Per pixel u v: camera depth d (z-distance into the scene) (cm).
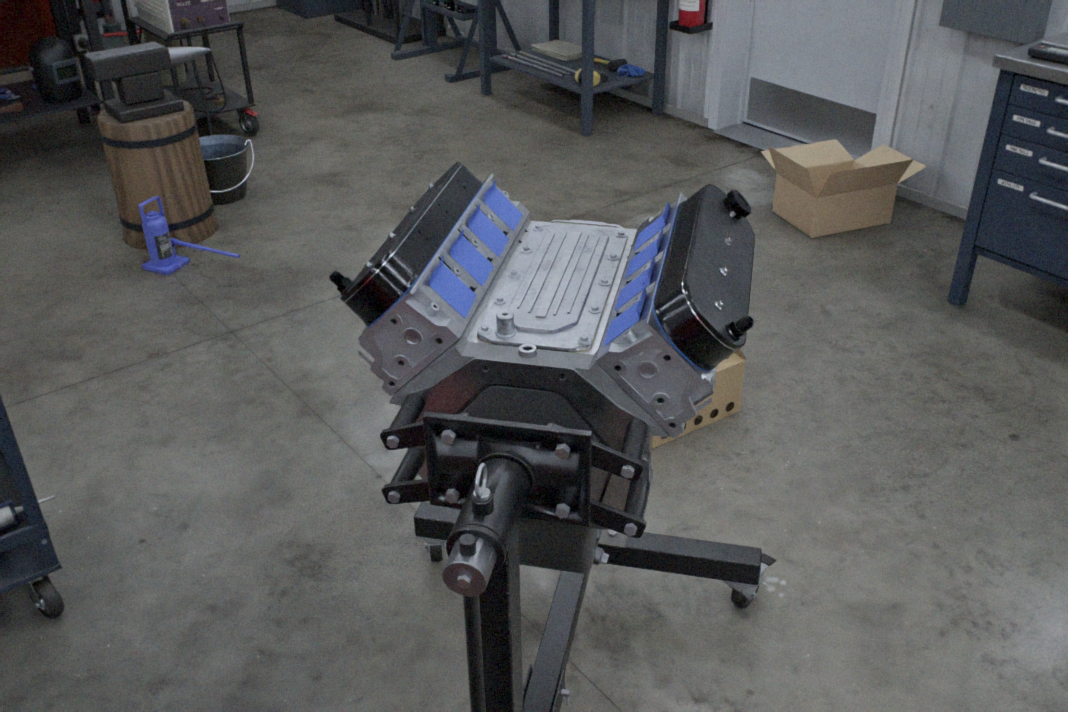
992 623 241.8
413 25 718.5
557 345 156.9
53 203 466.9
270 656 236.3
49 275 404.7
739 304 157.9
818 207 417.2
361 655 236.2
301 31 728.4
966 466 292.9
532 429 144.8
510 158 507.7
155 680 230.8
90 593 254.5
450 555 132.5
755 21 517.6
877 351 347.1
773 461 296.1
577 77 534.2
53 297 388.8
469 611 135.7
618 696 225.2
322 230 437.6
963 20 399.2
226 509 281.3
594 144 523.0
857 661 232.6
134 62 396.5
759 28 517.0
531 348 155.9
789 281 391.5
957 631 239.9
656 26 536.6
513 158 507.6
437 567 260.6
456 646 238.1
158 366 345.3
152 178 407.8
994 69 406.8
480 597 147.0
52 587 243.6
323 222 444.7
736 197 178.7
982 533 268.7
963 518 273.8
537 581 255.8
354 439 308.2
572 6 597.6
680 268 154.1
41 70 495.4
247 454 302.5
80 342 359.7
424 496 157.8
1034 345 349.0
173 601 251.7
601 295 170.5
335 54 675.4
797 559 261.3
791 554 262.9
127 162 404.3
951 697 223.7
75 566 262.8
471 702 145.8
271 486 289.5
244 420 317.5
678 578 256.0
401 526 274.2
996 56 324.4
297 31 728.6
